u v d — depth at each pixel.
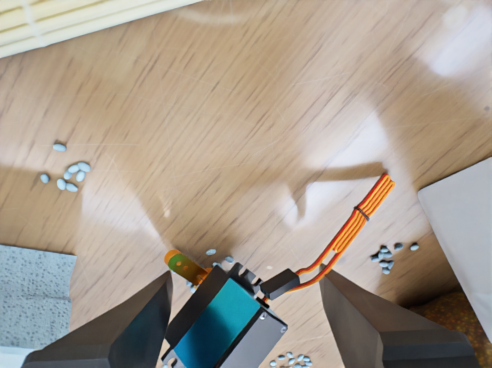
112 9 0.153
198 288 0.241
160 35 0.171
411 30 0.183
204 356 0.217
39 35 0.155
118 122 0.192
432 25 0.183
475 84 0.203
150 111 0.191
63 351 0.164
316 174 0.224
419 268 0.283
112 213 0.223
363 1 0.173
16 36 0.154
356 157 0.221
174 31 0.171
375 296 0.196
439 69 0.196
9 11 0.149
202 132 0.201
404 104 0.205
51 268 0.229
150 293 0.210
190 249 0.246
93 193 0.214
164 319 0.223
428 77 0.198
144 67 0.178
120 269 0.249
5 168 0.199
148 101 0.188
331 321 0.221
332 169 0.224
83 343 0.168
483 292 0.196
